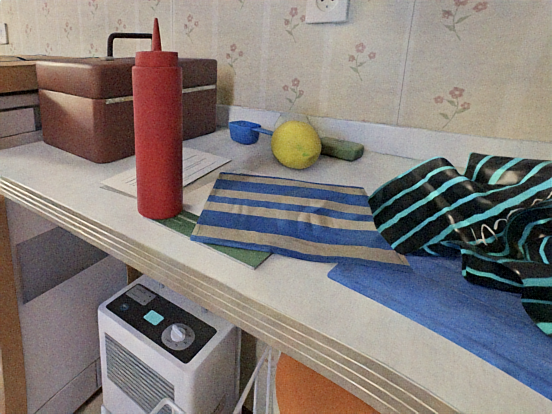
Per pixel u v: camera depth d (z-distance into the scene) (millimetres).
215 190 477
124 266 1071
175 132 385
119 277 1062
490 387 226
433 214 361
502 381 231
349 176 541
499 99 554
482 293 293
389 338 247
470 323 263
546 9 520
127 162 603
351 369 242
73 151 636
